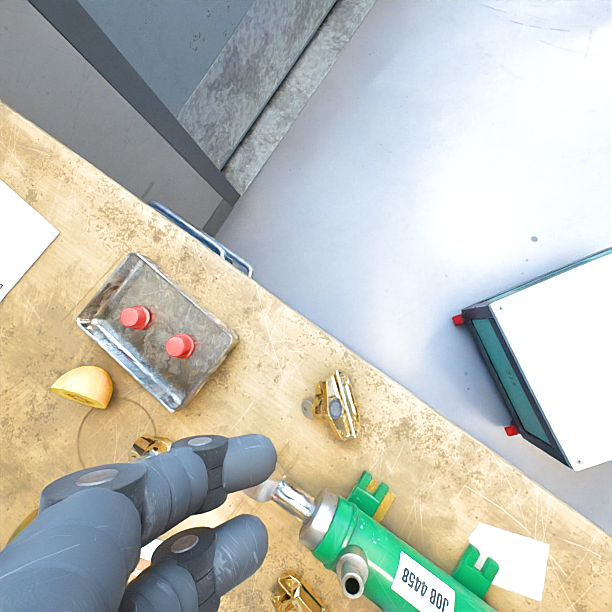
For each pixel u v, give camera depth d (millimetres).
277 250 1260
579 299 852
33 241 378
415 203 1217
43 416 363
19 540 61
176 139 854
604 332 840
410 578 258
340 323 1213
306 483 328
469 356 1156
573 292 855
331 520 270
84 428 357
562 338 849
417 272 1197
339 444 327
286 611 309
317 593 319
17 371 370
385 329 1194
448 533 310
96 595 53
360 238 1229
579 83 1188
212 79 1001
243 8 955
